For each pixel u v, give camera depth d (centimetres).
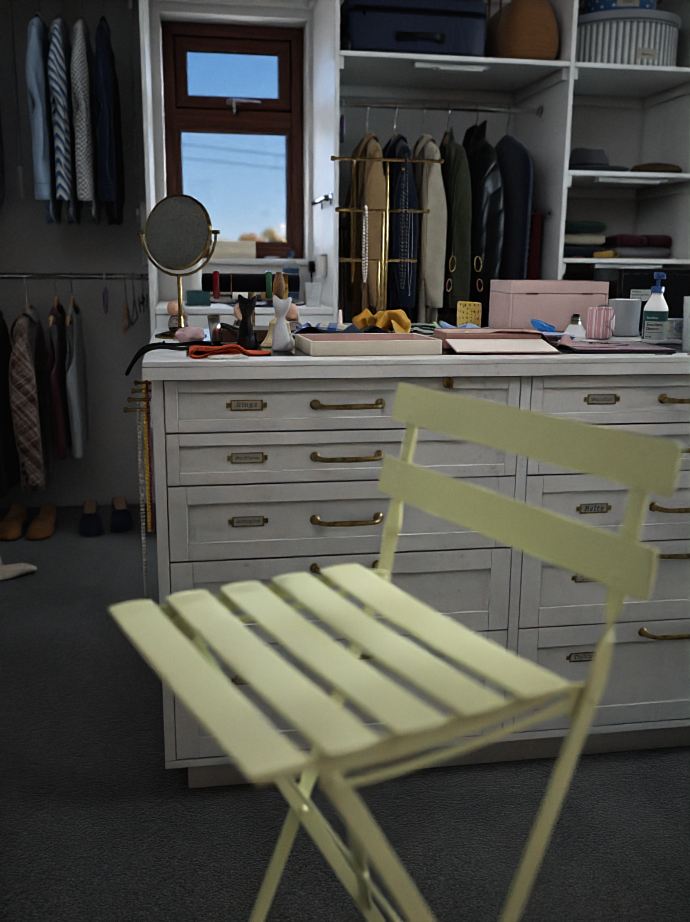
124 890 163.6
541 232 385.6
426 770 203.0
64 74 328.6
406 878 73.9
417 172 371.6
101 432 410.8
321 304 387.7
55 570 330.1
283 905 160.2
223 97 404.1
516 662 81.7
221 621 90.5
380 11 340.5
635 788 196.9
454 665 194.5
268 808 188.4
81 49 328.3
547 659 198.1
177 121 402.0
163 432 172.7
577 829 182.5
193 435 173.8
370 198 352.9
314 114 392.4
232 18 388.0
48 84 343.8
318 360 173.3
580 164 378.5
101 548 355.5
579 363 182.4
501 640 194.5
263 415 175.9
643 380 187.1
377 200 354.4
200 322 350.0
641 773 202.7
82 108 328.8
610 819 185.8
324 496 180.9
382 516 183.5
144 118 330.9
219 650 84.1
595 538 80.5
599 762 207.0
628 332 232.5
